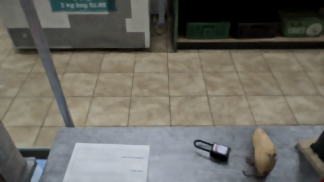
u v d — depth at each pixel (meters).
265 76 2.272
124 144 0.670
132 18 2.298
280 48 2.582
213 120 1.894
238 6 2.798
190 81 2.218
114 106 1.995
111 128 0.709
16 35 2.395
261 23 2.399
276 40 2.497
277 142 0.677
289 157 0.643
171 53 2.529
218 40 2.489
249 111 1.962
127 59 2.453
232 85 2.182
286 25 2.463
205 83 2.200
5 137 0.665
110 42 2.457
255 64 2.402
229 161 0.634
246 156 0.645
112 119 1.897
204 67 2.365
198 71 2.321
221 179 0.599
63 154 0.647
